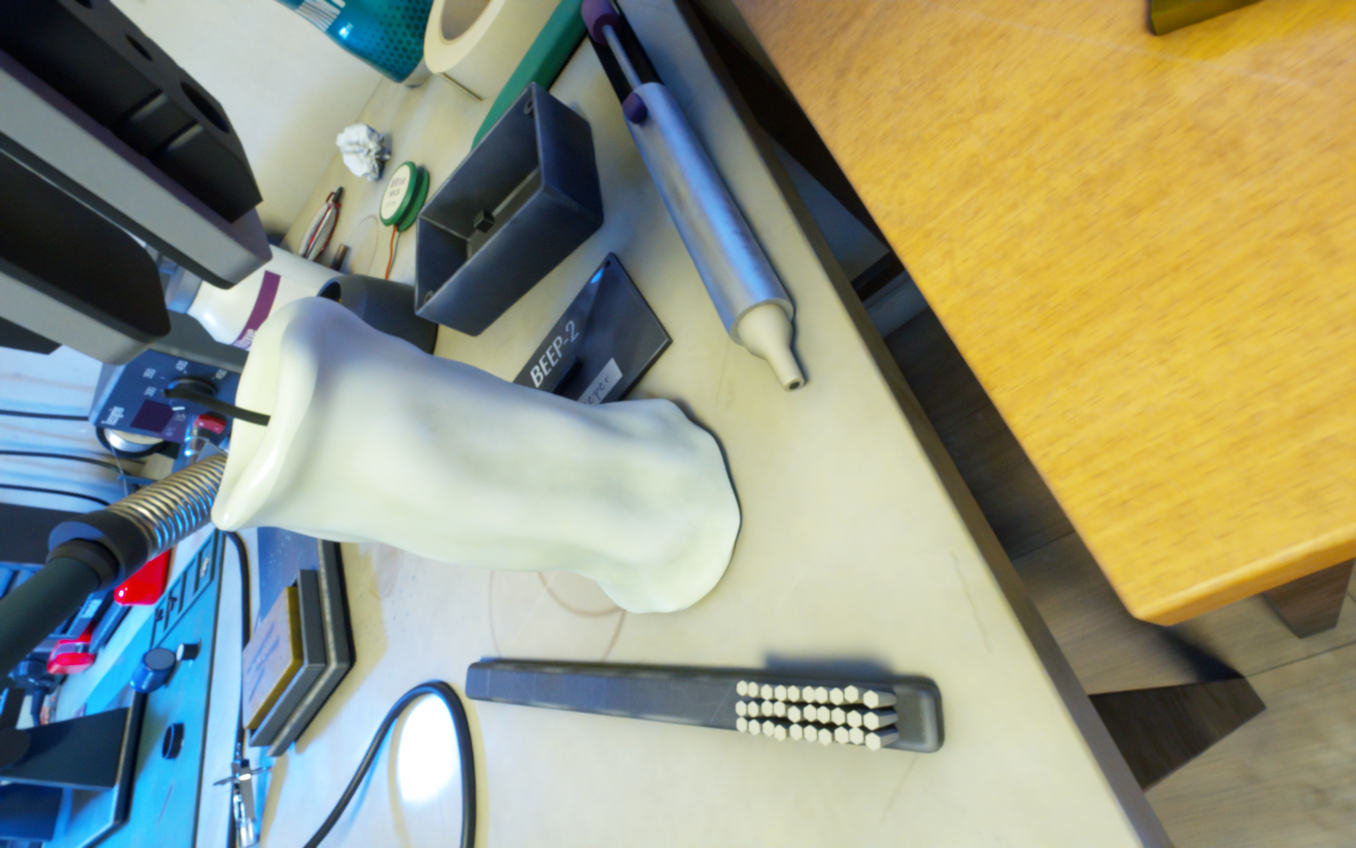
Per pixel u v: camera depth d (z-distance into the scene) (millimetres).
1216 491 99
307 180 600
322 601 329
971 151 140
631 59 265
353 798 287
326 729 319
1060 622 766
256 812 350
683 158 207
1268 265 102
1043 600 783
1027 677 128
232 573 476
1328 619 480
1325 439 93
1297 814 605
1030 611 142
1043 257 125
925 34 155
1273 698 634
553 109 269
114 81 68
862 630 152
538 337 275
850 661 152
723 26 532
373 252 437
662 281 230
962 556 141
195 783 415
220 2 478
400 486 124
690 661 183
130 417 511
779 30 190
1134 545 105
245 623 424
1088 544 109
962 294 134
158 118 72
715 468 182
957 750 133
